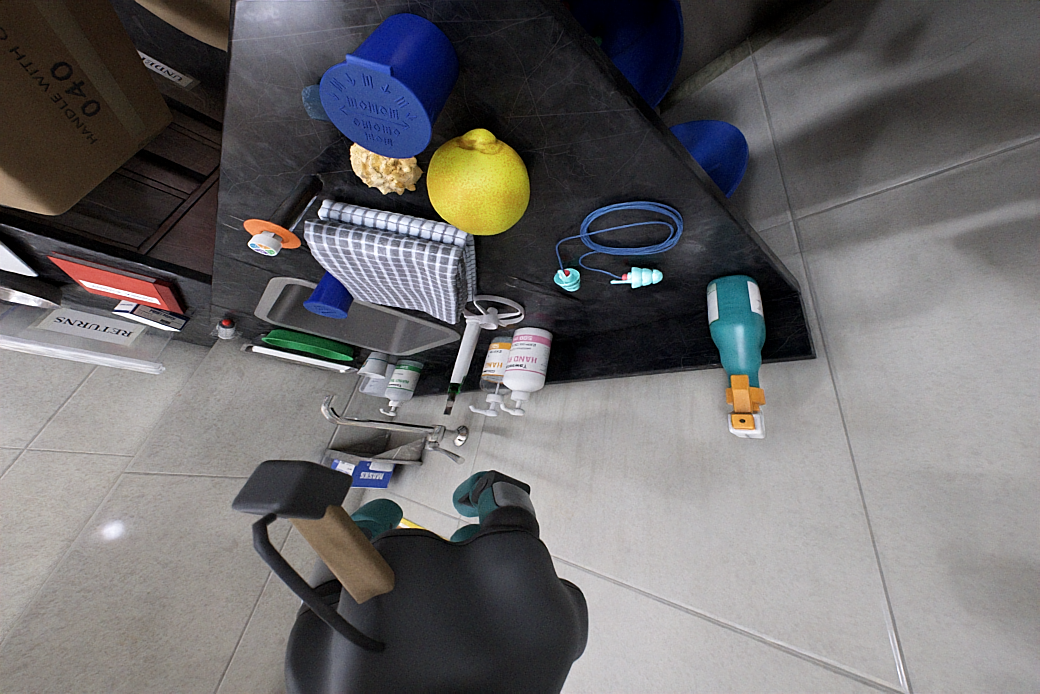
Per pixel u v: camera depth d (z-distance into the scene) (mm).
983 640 238
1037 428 262
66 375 1001
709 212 304
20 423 931
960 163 372
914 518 283
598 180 284
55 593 667
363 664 98
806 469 345
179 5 626
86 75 404
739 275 384
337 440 1034
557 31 189
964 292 324
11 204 419
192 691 741
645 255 376
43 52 359
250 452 902
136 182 634
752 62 694
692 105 772
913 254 365
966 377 299
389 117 179
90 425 1005
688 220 317
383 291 418
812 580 307
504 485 177
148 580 743
